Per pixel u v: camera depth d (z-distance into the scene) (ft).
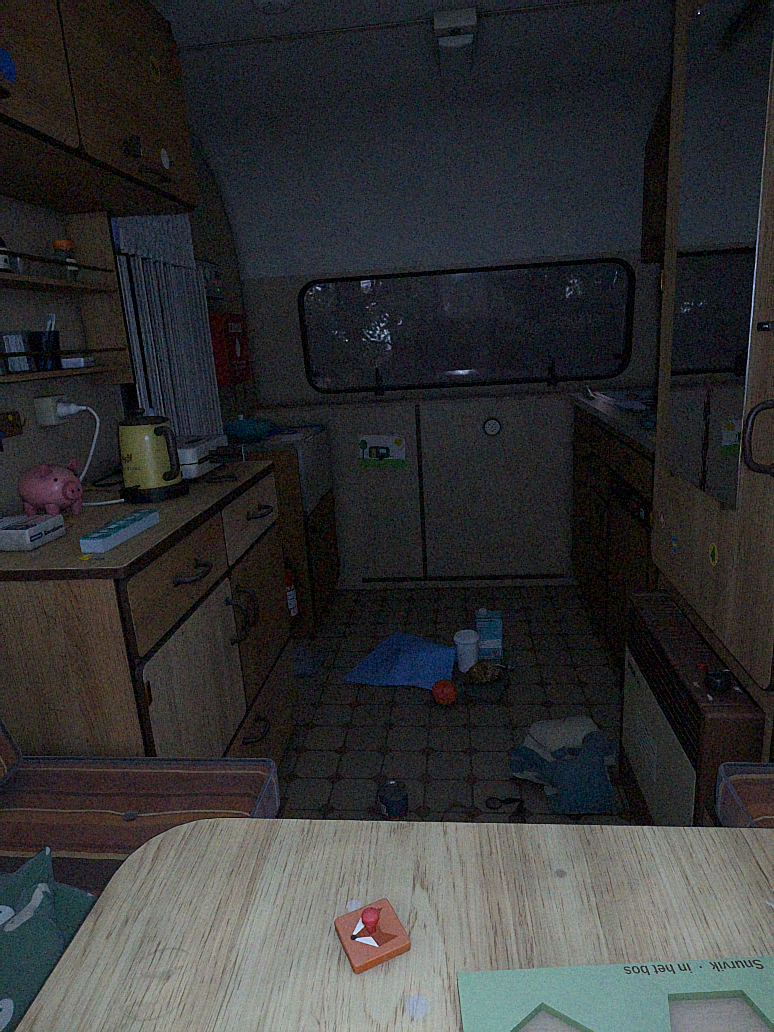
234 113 7.421
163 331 6.856
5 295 4.628
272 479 6.014
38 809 3.192
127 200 5.011
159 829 3.000
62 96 3.616
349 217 9.156
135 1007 1.392
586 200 8.824
